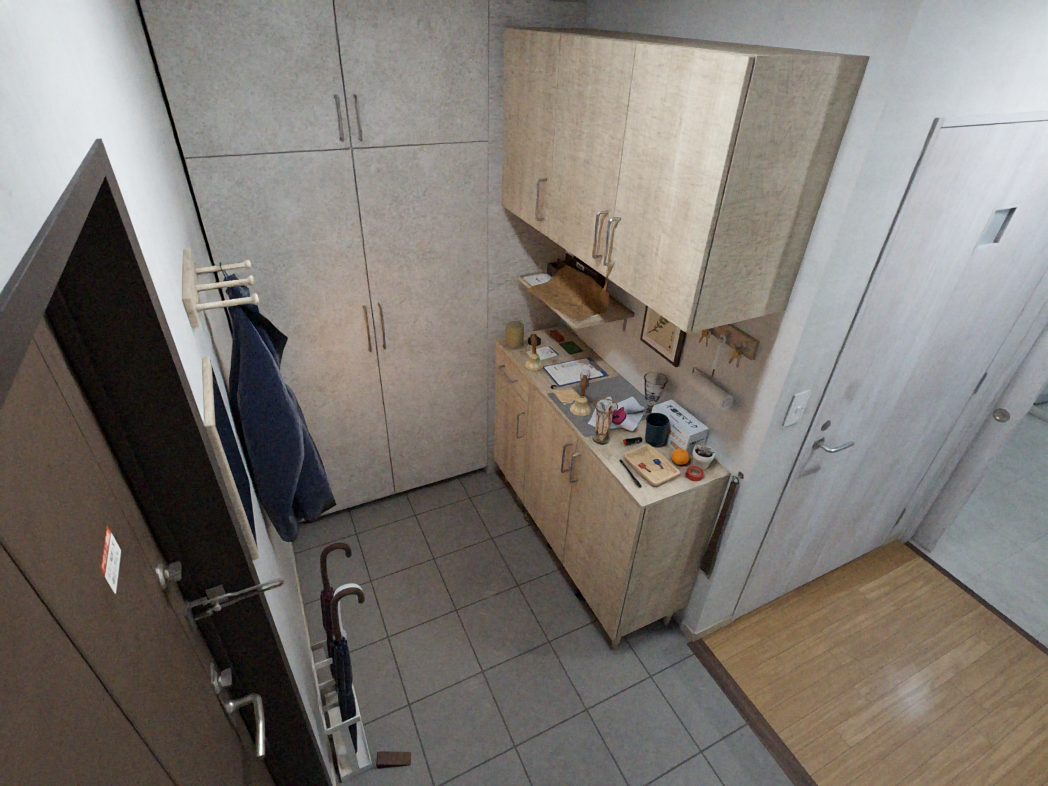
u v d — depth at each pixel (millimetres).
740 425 1832
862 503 2403
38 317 367
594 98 1569
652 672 2252
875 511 2527
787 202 1353
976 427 2441
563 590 2552
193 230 1642
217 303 1138
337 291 2225
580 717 2099
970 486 2568
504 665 2253
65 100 586
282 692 1294
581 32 1737
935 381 2083
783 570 2402
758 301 1500
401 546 2723
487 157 2212
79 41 723
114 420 798
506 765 1957
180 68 1660
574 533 2294
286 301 2156
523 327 2529
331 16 1756
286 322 2199
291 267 2099
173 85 1673
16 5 500
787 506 2078
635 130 1442
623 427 2084
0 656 441
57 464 626
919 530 2832
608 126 1540
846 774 1974
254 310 1333
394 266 2276
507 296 2596
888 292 1618
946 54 1228
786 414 1735
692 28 1654
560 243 1918
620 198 1562
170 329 875
